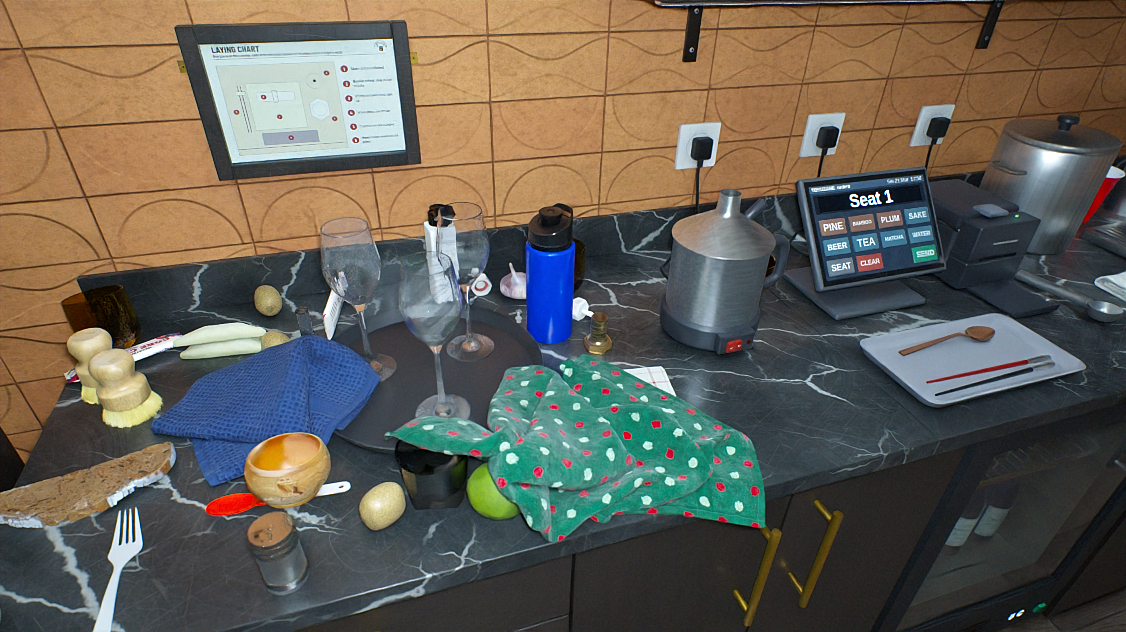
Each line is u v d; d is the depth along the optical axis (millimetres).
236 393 809
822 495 841
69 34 801
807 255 1239
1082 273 1219
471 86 994
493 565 661
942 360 959
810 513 857
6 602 601
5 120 827
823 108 1229
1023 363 950
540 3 961
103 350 817
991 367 938
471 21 943
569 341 984
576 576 758
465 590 702
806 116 1226
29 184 875
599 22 1004
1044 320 1073
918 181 1085
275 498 668
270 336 893
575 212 1176
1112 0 1315
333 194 1015
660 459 755
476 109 1016
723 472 756
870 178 1058
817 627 1074
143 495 712
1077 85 1414
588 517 681
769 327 1032
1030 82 1364
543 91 1035
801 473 767
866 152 1323
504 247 1150
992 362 958
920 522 982
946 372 934
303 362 807
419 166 1036
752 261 883
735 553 850
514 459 636
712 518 713
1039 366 941
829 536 822
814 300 1087
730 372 929
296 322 1007
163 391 860
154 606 602
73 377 858
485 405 847
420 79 964
